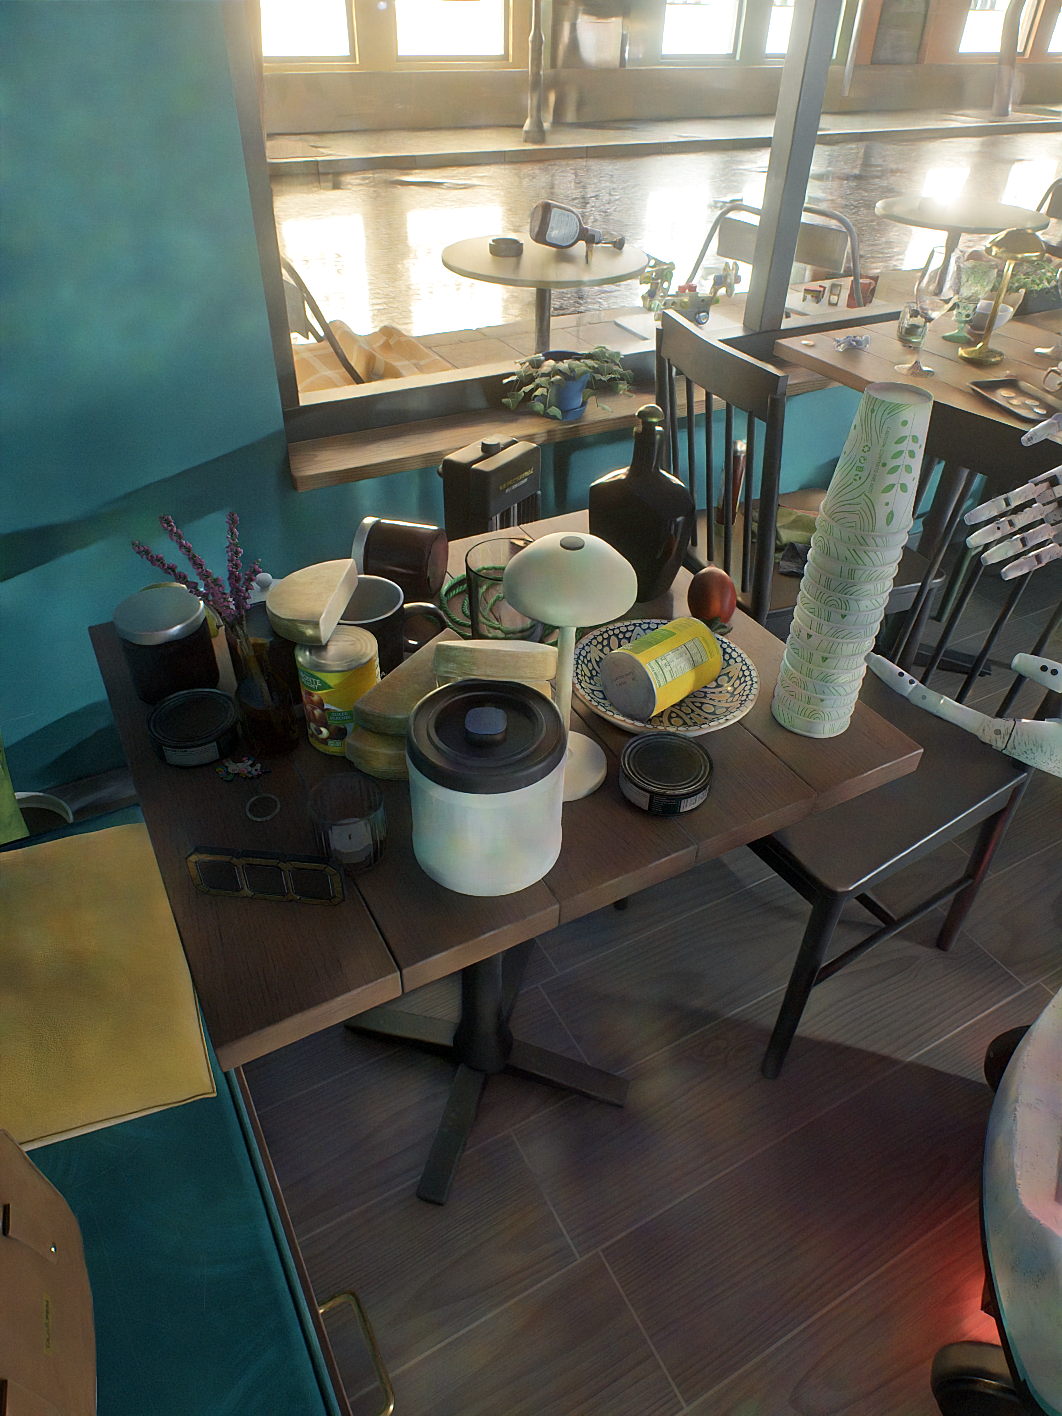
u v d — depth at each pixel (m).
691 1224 1.249
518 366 1.947
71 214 1.292
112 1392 0.711
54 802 1.584
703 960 1.589
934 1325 1.161
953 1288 1.194
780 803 0.837
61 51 1.190
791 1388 1.105
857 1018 1.506
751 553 1.807
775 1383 1.108
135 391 1.461
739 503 1.982
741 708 0.898
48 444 1.443
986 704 2.184
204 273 1.415
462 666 0.733
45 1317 0.623
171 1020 0.867
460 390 1.881
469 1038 1.348
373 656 0.835
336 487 1.725
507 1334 1.142
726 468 1.581
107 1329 0.744
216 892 0.734
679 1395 1.097
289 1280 0.778
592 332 4.474
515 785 0.672
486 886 0.735
